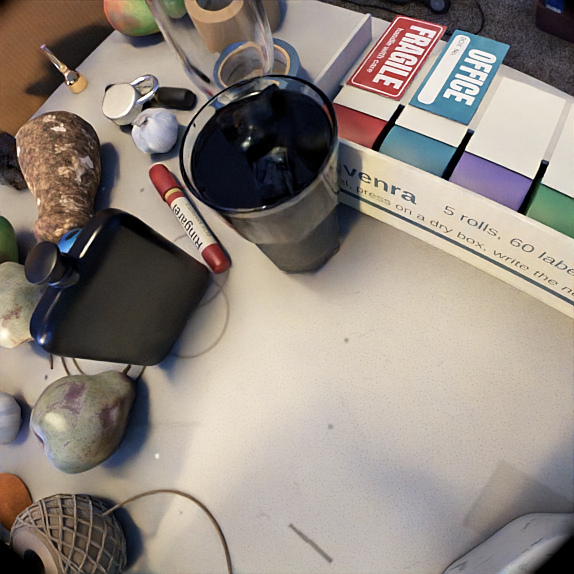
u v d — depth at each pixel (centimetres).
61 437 21.6
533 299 23.5
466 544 19.7
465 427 22.1
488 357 23.1
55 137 31.1
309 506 22.8
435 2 124.2
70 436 21.8
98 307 19.5
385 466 22.5
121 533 23.8
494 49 23.4
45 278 15.9
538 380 21.8
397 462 22.4
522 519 18.7
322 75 23.7
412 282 26.0
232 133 19.2
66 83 43.1
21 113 50.2
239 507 23.8
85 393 23.8
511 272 22.4
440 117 22.9
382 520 21.5
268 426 25.2
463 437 21.9
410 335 24.9
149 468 26.3
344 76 26.1
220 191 18.1
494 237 20.3
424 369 23.9
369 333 25.6
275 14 37.6
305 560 21.7
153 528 24.7
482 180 20.7
